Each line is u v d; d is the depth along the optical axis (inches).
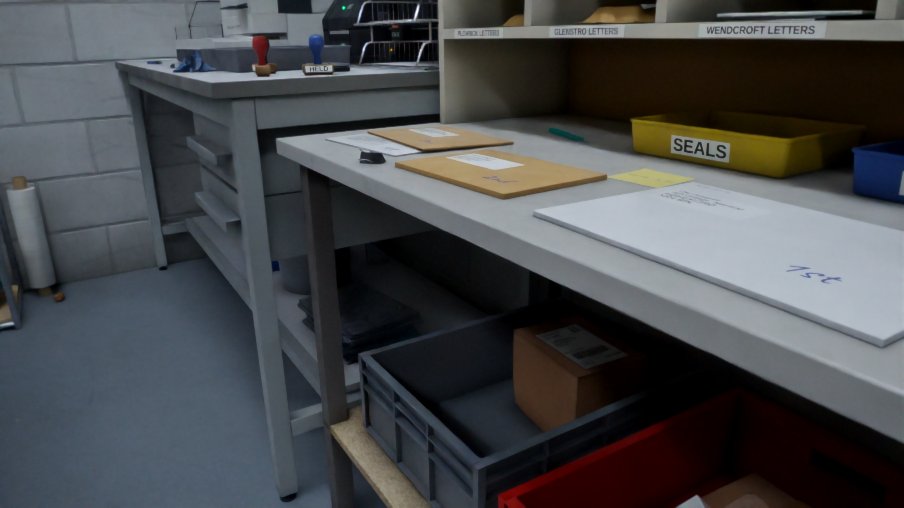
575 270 19.43
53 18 93.31
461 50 47.97
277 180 48.25
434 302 73.35
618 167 32.49
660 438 37.13
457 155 34.76
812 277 16.96
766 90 39.45
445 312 70.66
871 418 12.46
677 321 16.36
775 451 39.20
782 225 21.60
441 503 39.86
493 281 71.83
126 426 65.08
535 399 47.68
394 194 29.24
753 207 23.88
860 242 19.74
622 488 36.52
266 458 60.01
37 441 62.54
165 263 109.57
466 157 34.15
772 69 38.84
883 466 33.40
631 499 37.34
